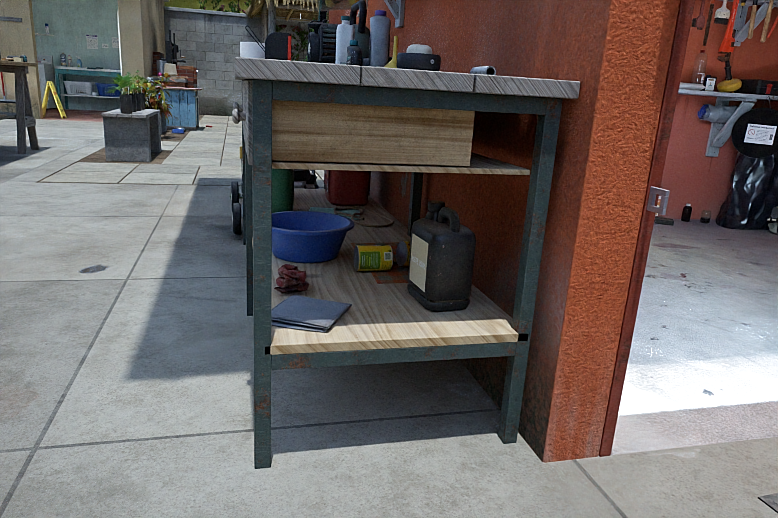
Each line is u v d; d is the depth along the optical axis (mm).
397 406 1573
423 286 1454
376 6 2907
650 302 2533
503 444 1431
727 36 3789
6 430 1365
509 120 1511
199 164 5736
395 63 1886
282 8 13280
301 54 13820
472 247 1424
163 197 4095
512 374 1381
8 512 1114
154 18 11358
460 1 1828
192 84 11204
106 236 3032
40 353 1744
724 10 3729
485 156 1504
